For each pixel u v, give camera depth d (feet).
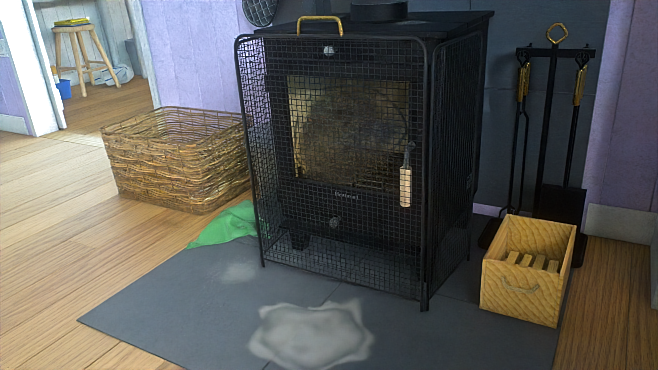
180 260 4.619
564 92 4.228
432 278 4.024
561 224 3.950
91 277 4.480
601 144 4.310
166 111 6.573
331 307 3.853
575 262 4.165
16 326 3.905
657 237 3.997
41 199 6.158
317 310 3.834
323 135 3.570
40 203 6.049
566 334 3.460
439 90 3.373
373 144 5.018
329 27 3.718
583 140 4.272
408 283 4.078
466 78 3.491
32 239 5.213
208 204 5.699
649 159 4.172
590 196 4.515
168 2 6.111
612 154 4.296
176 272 4.438
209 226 4.937
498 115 4.547
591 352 3.294
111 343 3.655
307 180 3.796
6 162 7.519
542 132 4.093
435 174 3.374
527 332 3.474
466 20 3.595
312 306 3.879
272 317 3.786
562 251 4.024
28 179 6.811
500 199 4.838
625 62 4.000
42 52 8.397
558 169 4.464
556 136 4.368
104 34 13.221
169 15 6.181
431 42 3.278
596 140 4.318
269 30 3.797
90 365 3.460
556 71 4.173
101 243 5.042
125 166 5.800
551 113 4.317
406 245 3.899
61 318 3.963
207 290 4.159
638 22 3.860
